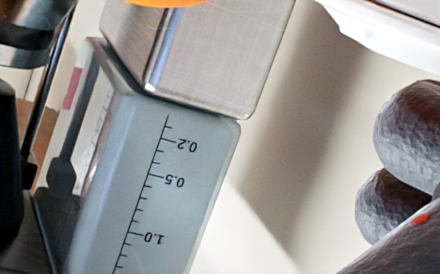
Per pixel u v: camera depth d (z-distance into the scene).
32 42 0.613
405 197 0.157
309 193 0.693
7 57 0.606
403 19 0.369
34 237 0.670
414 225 0.090
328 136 0.688
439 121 0.137
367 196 0.161
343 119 0.674
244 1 0.590
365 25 0.397
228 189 0.829
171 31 0.585
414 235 0.089
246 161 0.809
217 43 0.594
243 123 0.834
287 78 0.775
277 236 0.723
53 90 1.602
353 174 0.643
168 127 0.605
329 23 0.730
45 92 0.740
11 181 0.648
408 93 0.143
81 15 1.544
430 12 0.368
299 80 0.754
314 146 0.704
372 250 0.091
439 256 0.085
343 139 0.667
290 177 0.727
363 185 0.163
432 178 0.138
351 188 0.641
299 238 0.690
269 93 0.800
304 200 0.697
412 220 0.091
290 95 0.762
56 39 0.731
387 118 0.143
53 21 0.619
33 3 0.594
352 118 0.663
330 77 0.707
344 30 0.419
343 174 0.655
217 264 0.812
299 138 0.729
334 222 0.650
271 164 0.763
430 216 0.090
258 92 0.614
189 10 0.583
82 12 1.543
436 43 0.367
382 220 0.158
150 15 0.613
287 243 0.705
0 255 0.623
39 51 0.627
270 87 0.801
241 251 0.775
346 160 0.656
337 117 0.682
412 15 0.372
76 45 1.524
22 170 0.731
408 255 0.086
